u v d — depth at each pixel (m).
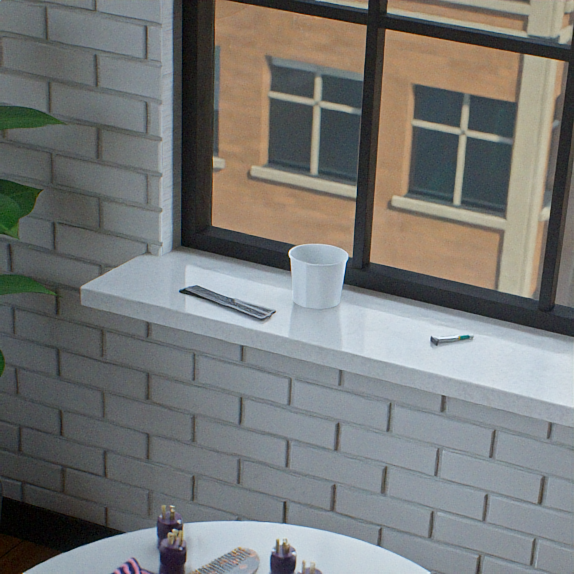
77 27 2.655
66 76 2.706
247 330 2.526
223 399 2.881
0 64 2.754
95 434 3.030
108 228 2.811
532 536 2.772
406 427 2.761
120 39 2.634
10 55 2.730
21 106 2.549
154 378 2.919
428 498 2.810
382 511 2.858
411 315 2.658
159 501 3.046
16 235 2.342
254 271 2.776
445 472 2.770
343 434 2.818
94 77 2.689
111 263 2.842
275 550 1.890
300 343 2.499
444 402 2.719
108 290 2.610
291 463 2.886
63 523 3.146
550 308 2.665
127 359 2.923
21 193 2.678
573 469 2.672
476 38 2.500
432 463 2.775
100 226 2.827
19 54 2.722
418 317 2.653
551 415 2.387
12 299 2.962
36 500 3.166
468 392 2.424
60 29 2.669
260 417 2.867
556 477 2.701
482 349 2.549
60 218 2.840
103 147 2.740
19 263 2.921
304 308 2.633
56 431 3.063
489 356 2.524
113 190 2.774
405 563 1.983
